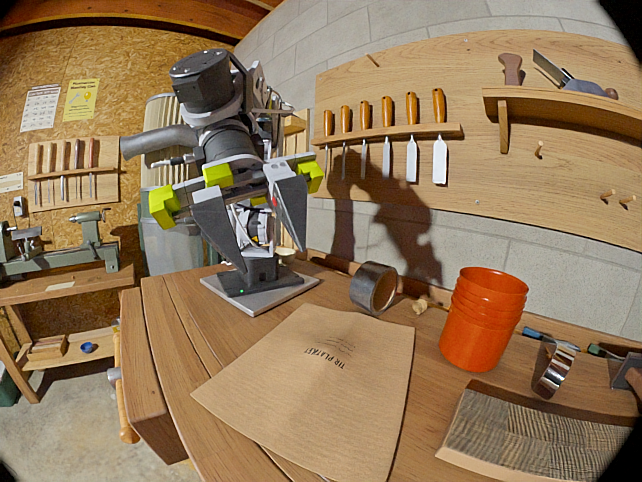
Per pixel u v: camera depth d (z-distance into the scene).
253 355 0.263
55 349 0.603
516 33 0.201
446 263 0.494
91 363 0.871
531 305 0.324
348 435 0.151
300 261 0.691
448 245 0.486
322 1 0.606
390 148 0.551
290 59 0.814
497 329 0.190
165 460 0.149
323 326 0.339
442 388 0.197
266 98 0.266
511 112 0.282
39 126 0.515
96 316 0.973
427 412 0.168
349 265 0.707
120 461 0.392
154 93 0.994
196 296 0.419
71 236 0.825
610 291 0.154
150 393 0.170
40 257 0.552
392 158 0.552
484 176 0.381
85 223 0.740
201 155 0.186
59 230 0.760
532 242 0.322
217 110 0.170
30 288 0.469
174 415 0.153
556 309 0.272
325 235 0.805
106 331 0.929
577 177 0.208
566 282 0.255
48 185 0.638
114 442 0.468
